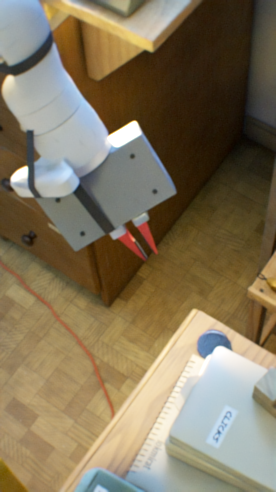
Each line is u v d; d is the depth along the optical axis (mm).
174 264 1876
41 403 1713
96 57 1147
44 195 785
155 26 943
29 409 1707
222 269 1862
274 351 1747
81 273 1697
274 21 1673
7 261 1905
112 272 1727
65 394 1721
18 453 1656
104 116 1320
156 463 941
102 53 1128
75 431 1676
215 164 1978
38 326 1811
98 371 1746
